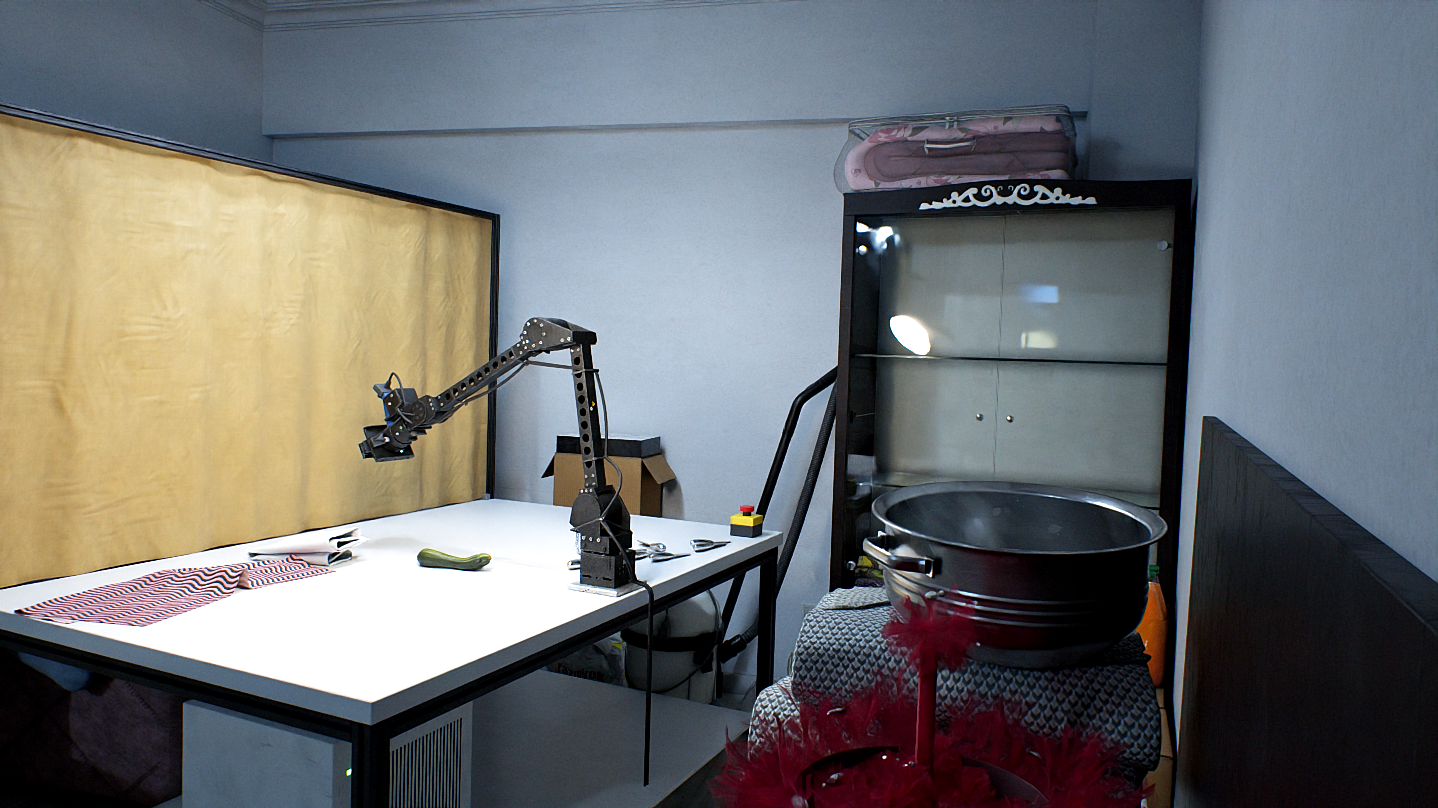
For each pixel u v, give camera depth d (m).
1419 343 0.360
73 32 3.063
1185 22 2.979
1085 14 3.130
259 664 1.464
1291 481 0.602
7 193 1.833
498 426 3.763
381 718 1.344
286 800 1.737
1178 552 2.614
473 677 1.519
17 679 2.575
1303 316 0.642
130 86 3.279
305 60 3.838
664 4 3.458
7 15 2.852
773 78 3.386
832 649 1.309
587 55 3.550
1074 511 1.410
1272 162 0.868
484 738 2.514
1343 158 0.529
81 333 1.961
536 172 3.686
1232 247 1.281
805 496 3.143
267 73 3.883
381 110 3.764
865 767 1.125
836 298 3.425
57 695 2.542
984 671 1.228
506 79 3.631
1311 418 0.590
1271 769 0.527
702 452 3.566
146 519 2.116
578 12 3.543
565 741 2.512
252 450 2.341
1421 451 0.350
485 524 2.678
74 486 1.963
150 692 2.458
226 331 2.277
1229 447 0.934
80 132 1.944
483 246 3.085
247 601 1.814
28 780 2.563
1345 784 0.350
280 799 1.743
